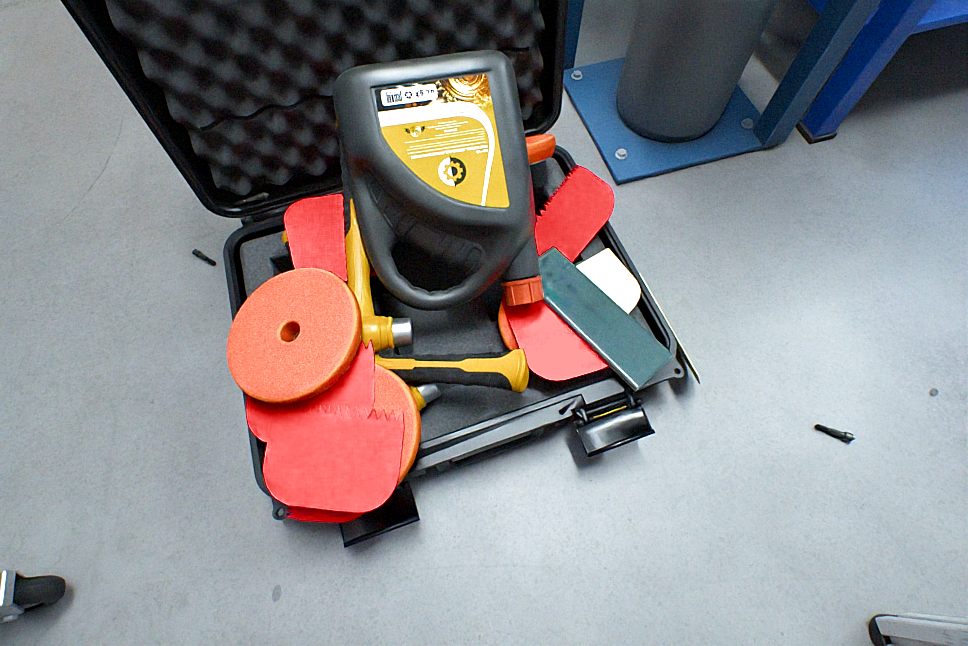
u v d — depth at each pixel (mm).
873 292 740
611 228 695
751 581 577
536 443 650
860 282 748
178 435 662
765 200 819
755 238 786
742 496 618
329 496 505
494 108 523
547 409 589
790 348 703
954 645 449
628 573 582
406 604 572
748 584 575
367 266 595
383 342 562
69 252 795
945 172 839
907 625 498
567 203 723
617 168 838
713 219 804
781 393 675
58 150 893
